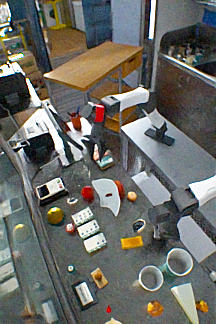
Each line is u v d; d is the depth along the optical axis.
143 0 1.888
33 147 1.149
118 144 2.483
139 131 1.354
